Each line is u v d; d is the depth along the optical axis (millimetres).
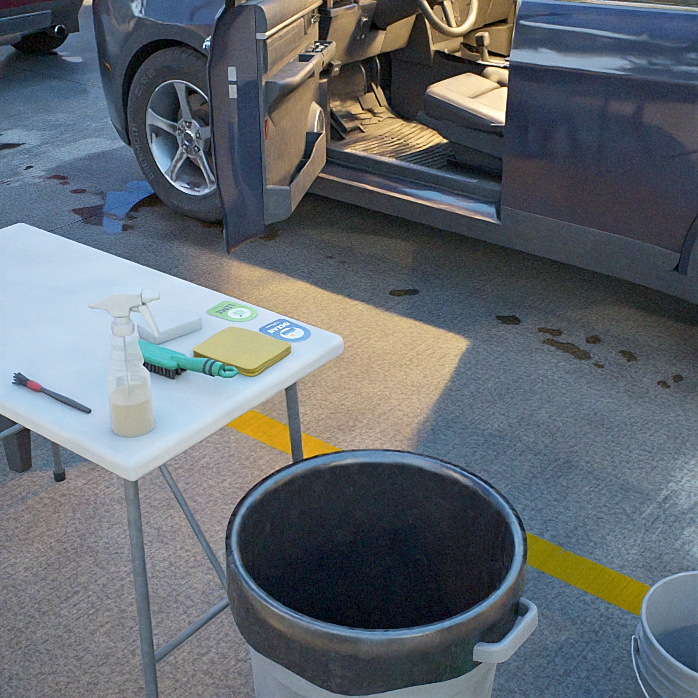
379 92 4494
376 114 4538
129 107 4516
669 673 1772
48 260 2337
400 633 1503
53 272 2279
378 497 1942
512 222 3558
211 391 1831
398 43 4384
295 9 3320
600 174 3263
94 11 4604
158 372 1880
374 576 2010
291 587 1937
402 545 1972
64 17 6729
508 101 3367
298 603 1968
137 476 1653
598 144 3227
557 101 3259
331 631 1505
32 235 2468
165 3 4166
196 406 1786
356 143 4299
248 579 1603
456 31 3937
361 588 2022
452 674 1560
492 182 3747
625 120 3143
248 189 3197
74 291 2194
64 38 7369
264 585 1857
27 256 2357
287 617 1530
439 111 3860
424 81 4487
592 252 3421
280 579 1905
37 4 6419
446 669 1548
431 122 3922
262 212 3238
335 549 1972
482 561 1847
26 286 2214
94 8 4596
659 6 3018
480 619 1543
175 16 4137
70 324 2058
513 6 5037
